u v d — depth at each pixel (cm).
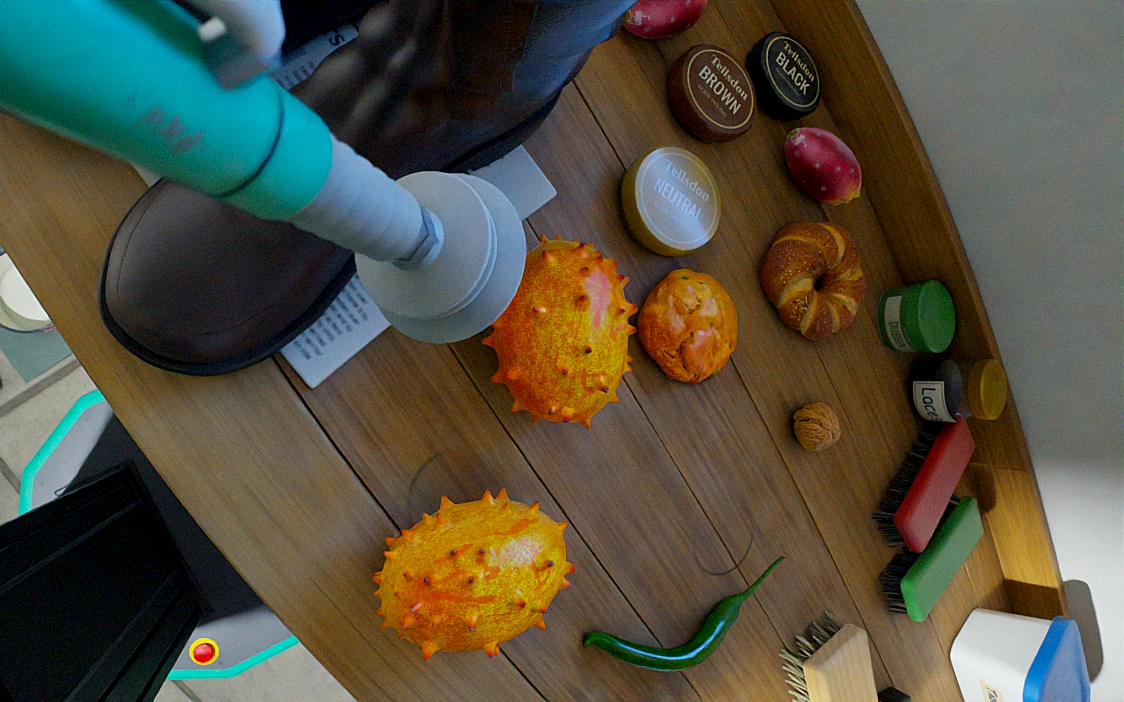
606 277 28.1
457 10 16.4
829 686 38.8
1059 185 36.7
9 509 80.5
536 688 33.2
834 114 47.9
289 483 27.6
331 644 27.9
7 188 21.9
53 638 41.8
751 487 41.8
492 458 32.8
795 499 43.9
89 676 43.8
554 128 35.7
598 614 35.4
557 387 27.1
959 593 56.2
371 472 29.7
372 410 29.9
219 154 5.4
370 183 8.6
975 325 47.9
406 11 17.0
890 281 51.2
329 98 20.3
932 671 53.6
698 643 36.1
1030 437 50.8
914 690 52.0
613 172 37.6
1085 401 43.8
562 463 34.8
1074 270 39.1
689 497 39.1
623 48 38.5
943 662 54.7
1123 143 31.8
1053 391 46.1
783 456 43.4
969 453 50.4
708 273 40.8
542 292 26.8
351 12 27.3
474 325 12.8
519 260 12.8
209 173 5.6
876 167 47.6
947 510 54.9
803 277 41.7
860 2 41.2
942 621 54.5
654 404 38.1
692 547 39.0
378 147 21.2
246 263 22.1
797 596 43.8
